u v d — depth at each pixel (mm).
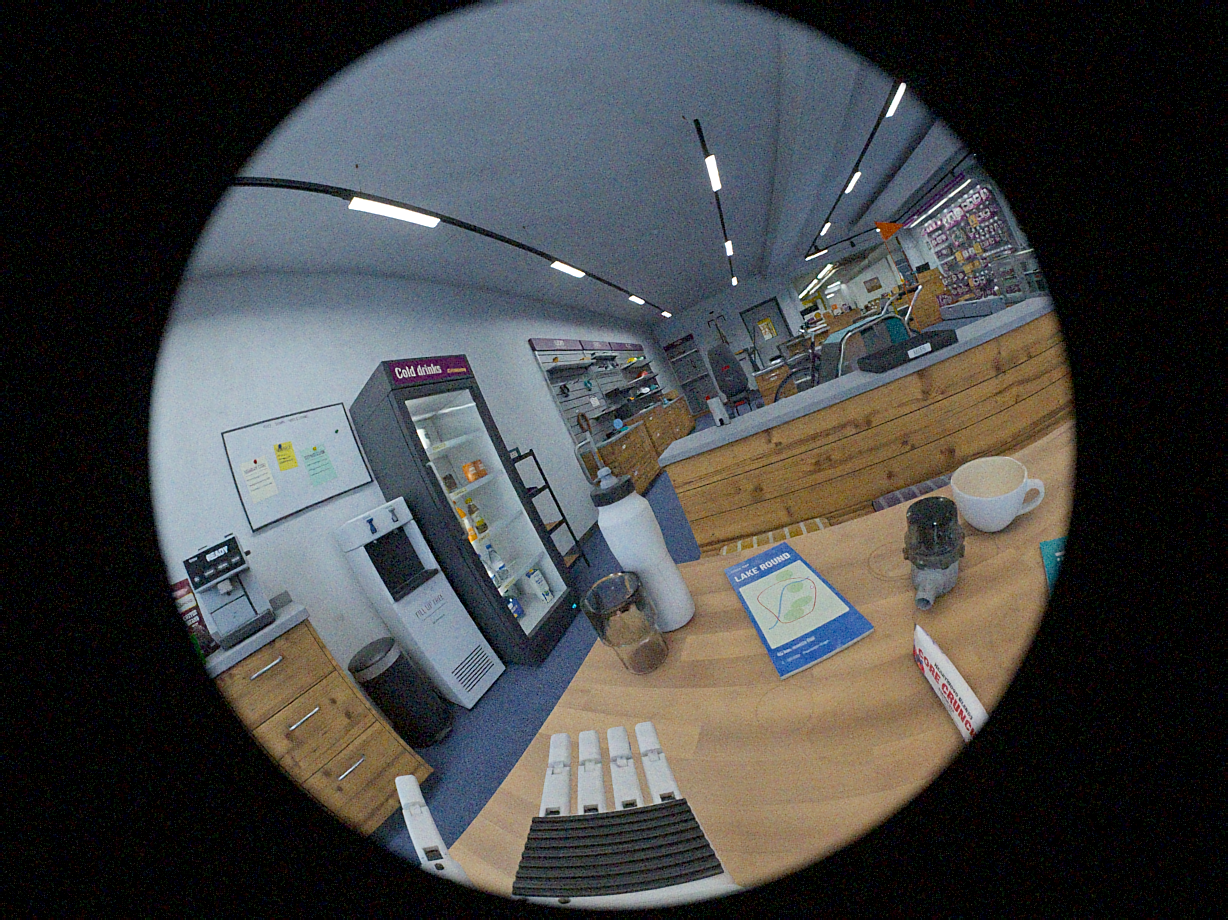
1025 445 521
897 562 295
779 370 3883
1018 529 190
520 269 2994
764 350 7865
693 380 8608
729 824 133
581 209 2423
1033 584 129
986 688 102
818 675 230
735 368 2967
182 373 706
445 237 1993
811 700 209
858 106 1502
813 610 305
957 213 3063
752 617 346
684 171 2322
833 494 880
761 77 1258
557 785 123
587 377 4263
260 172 615
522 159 1597
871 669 201
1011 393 543
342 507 1398
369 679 986
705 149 1705
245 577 684
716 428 1136
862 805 95
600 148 1751
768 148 2185
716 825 136
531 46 803
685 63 1114
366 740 671
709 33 871
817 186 2691
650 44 940
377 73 583
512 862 130
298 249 1235
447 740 1060
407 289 2186
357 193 995
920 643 165
